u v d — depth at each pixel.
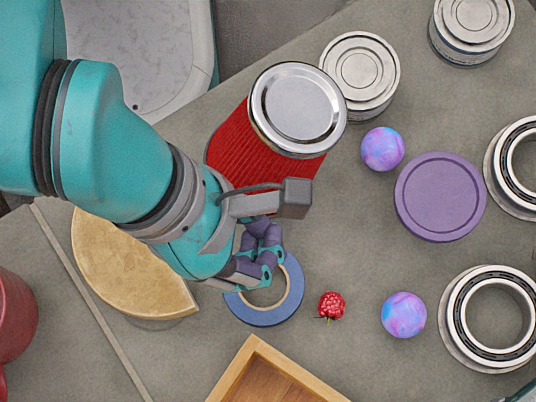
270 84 0.708
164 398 0.797
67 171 0.512
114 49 1.437
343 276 0.816
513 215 0.821
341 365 0.802
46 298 0.813
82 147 0.506
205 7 1.456
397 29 0.857
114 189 0.548
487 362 0.774
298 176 0.736
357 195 0.829
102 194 0.541
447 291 0.809
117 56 1.434
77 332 0.807
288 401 0.786
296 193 0.593
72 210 0.827
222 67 1.691
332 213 0.826
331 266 0.818
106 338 0.808
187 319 0.809
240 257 0.706
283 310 0.792
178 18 1.446
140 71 1.430
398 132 0.840
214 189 0.625
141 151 0.553
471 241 0.821
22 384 0.799
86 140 0.505
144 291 0.785
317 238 0.822
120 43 1.438
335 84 0.721
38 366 0.802
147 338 0.806
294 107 0.708
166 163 0.574
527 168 0.833
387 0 0.863
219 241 0.621
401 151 0.807
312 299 0.812
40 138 0.509
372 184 0.831
